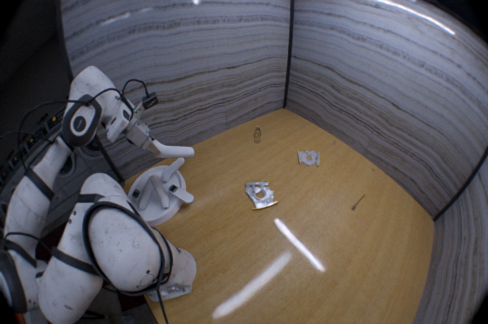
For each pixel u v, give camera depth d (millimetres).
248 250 480
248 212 585
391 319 194
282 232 521
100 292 742
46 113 963
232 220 562
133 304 781
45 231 893
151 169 707
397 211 508
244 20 626
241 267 438
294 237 504
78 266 108
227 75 776
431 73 261
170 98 655
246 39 705
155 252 166
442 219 316
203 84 723
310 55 815
